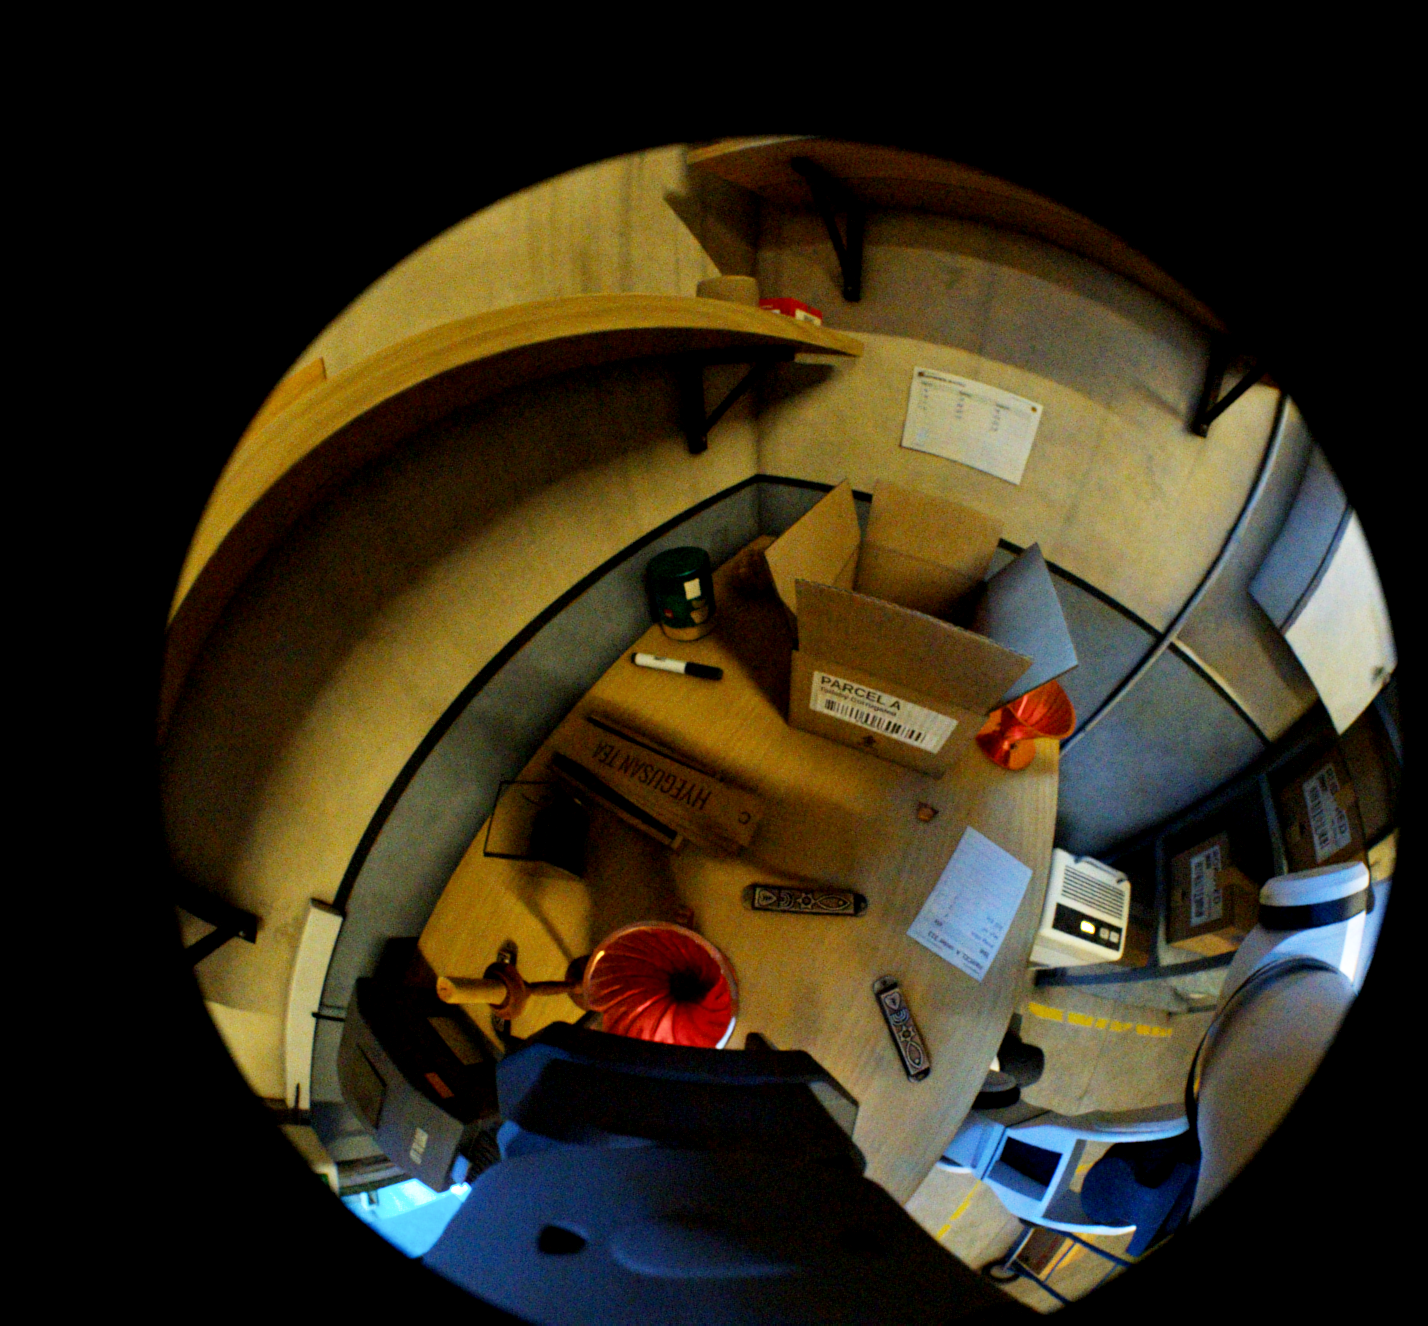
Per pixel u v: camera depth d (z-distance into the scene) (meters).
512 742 0.373
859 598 0.223
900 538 0.412
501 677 0.324
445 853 0.307
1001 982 0.272
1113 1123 0.119
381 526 0.123
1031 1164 0.172
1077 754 0.721
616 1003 0.215
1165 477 0.201
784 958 0.296
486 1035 0.220
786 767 0.397
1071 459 0.292
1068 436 0.265
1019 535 0.447
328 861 0.147
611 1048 0.080
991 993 0.267
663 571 0.408
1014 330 0.166
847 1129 0.076
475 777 0.332
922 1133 0.194
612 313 0.071
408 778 0.241
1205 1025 0.559
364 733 0.180
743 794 0.352
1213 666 0.335
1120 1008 0.801
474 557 0.228
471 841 0.346
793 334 0.178
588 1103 0.050
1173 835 0.618
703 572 0.420
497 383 0.099
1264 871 0.323
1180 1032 0.614
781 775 0.392
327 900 0.141
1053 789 0.383
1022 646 0.274
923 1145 0.185
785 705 0.441
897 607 0.218
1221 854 0.413
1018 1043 0.632
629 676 0.466
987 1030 0.247
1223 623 0.271
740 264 0.169
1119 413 0.179
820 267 0.173
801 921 0.314
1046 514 0.390
